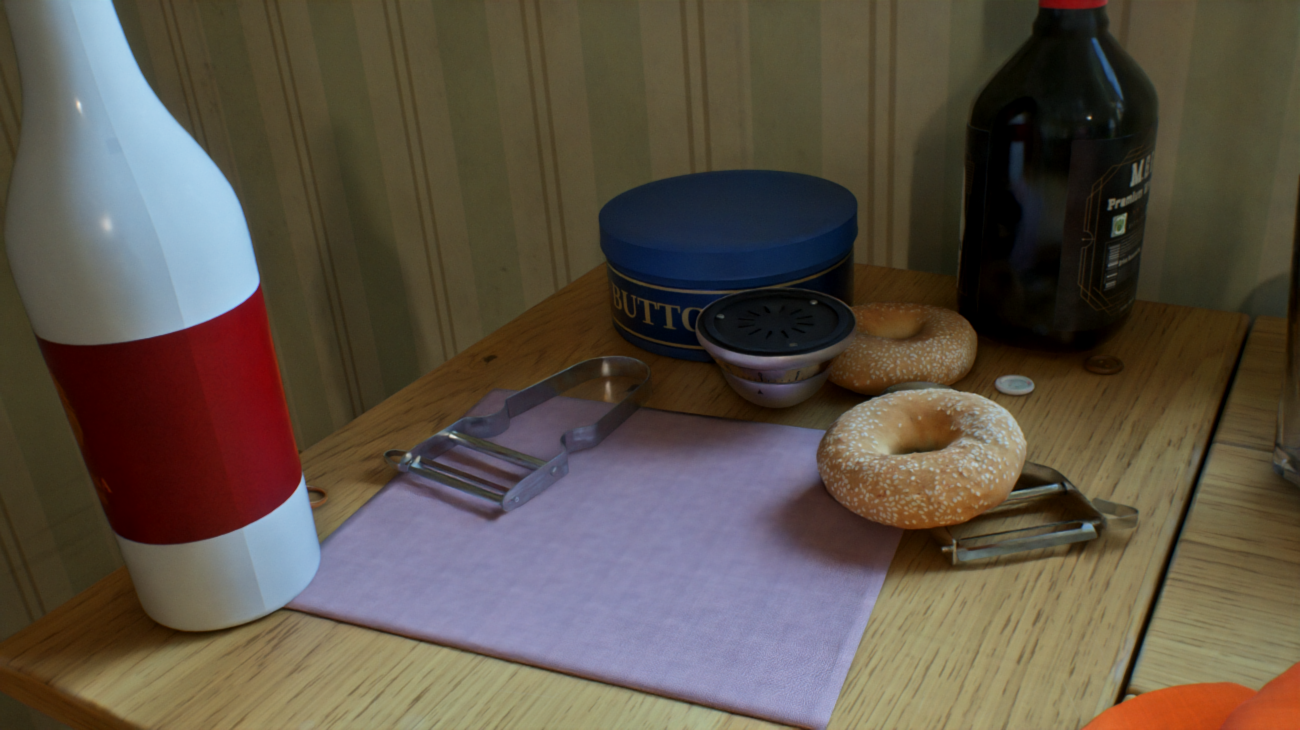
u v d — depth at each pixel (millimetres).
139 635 478
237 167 1098
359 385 1144
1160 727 382
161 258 405
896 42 725
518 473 569
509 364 682
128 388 419
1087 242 598
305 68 997
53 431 1153
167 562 456
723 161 825
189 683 449
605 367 651
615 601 473
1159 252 698
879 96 746
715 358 583
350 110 991
